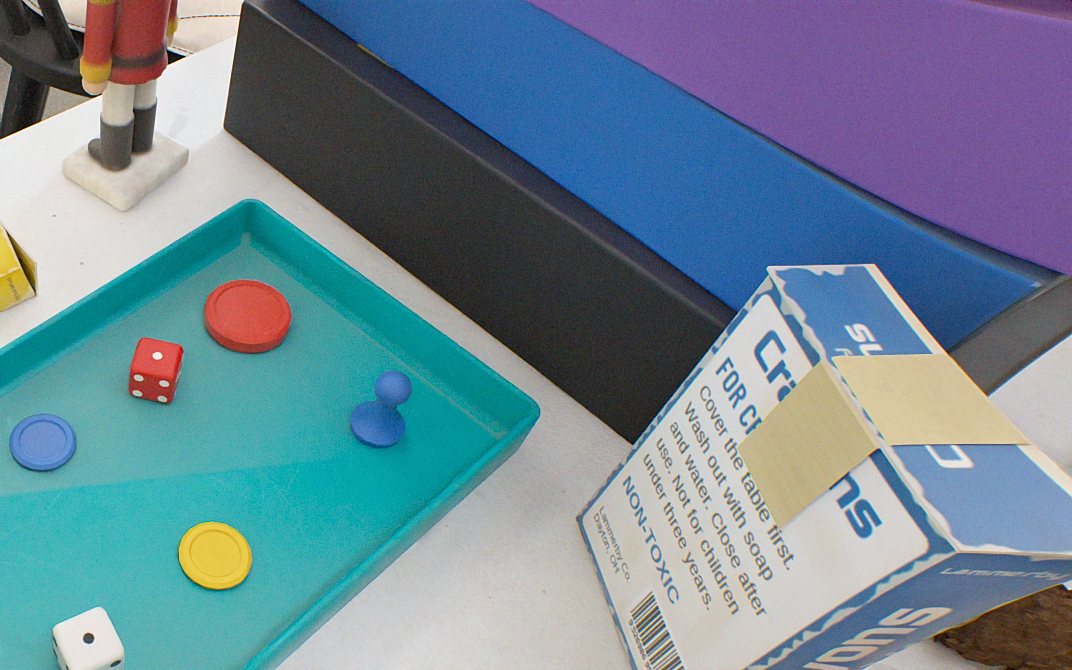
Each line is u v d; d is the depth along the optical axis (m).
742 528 0.232
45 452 0.317
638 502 0.276
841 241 0.251
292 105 0.385
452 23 0.323
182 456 0.320
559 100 0.303
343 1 0.360
